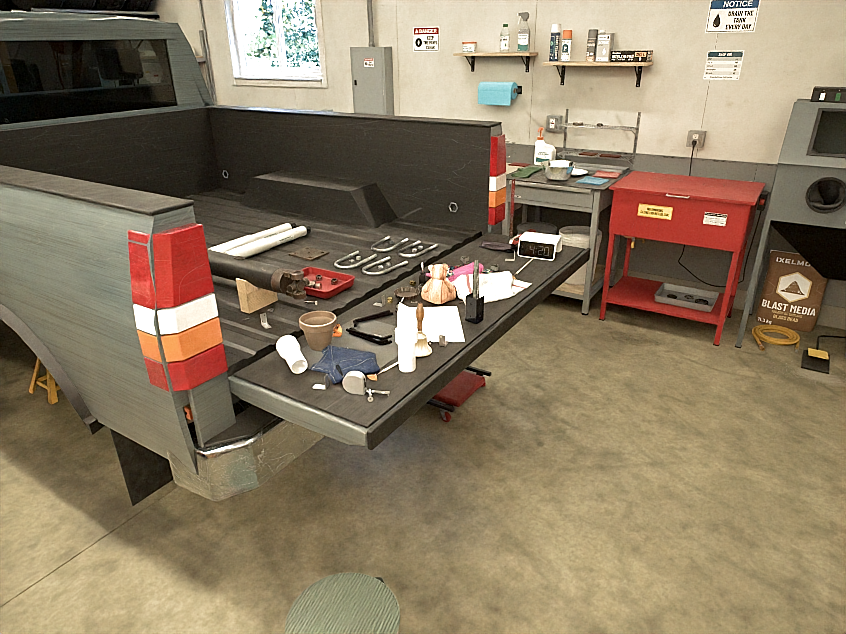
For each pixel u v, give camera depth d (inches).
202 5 233.45
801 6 134.82
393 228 120.12
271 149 141.01
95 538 92.54
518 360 141.73
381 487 102.12
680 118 156.51
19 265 71.55
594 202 151.20
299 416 62.71
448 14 180.49
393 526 93.87
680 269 170.70
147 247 56.45
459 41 181.72
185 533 93.20
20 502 100.12
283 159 140.08
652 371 136.11
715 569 85.34
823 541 89.74
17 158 114.52
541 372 136.47
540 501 98.43
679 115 156.38
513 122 181.79
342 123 126.82
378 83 197.35
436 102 193.50
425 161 119.03
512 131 183.02
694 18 146.74
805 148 125.84
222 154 151.02
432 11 182.91
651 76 156.61
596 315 164.03
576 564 86.54
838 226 125.46
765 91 144.31
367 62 196.68
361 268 99.28
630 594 81.73
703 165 157.61
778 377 132.88
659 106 158.18
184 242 57.87
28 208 67.38
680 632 76.41
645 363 139.50
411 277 94.71
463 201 117.63
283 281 79.30
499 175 113.98
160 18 248.88
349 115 125.46
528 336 153.09
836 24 132.67
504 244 105.32
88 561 88.43
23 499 100.78
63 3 219.89
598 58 157.29
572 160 176.18
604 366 138.52
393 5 189.25
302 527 93.97
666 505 97.14
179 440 65.65
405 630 77.27
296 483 103.38
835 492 99.29
